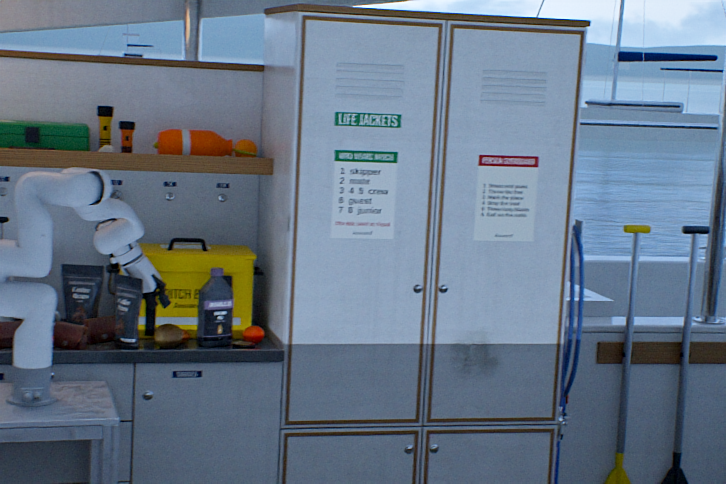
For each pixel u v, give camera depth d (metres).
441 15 3.921
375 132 3.932
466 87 3.978
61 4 4.351
